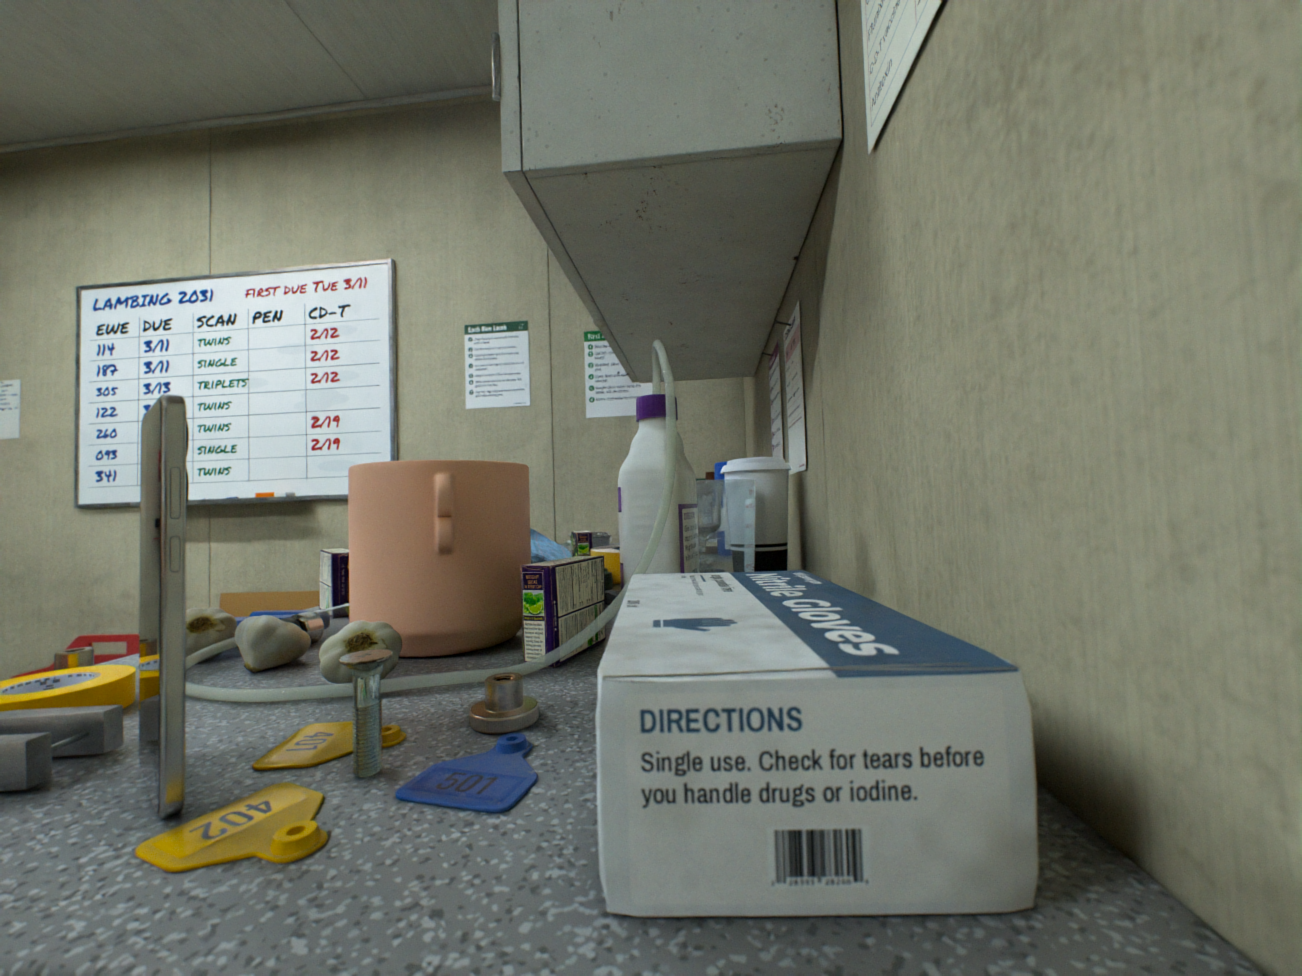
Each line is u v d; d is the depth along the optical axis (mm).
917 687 153
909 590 363
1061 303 200
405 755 262
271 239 1948
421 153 1895
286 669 417
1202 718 149
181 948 148
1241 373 134
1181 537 153
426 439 1851
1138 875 164
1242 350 134
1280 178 124
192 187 1992
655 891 153
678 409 1758
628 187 538
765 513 721
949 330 290
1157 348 159
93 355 1997
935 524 318
